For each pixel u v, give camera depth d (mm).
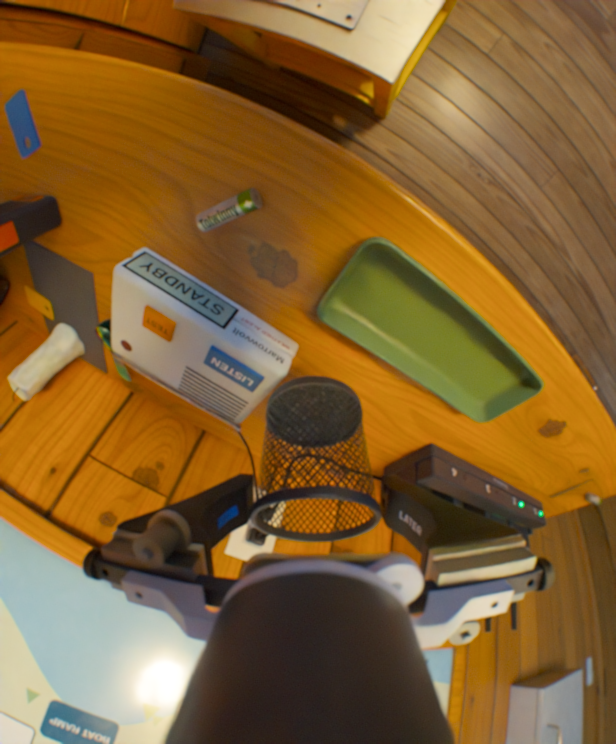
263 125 124
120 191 168
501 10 243
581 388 194
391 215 150
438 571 72
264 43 357
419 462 310
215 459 415
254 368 218
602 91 275
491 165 548
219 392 255
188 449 402
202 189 161
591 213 514
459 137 525
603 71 238
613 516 1225
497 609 62
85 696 153
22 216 148
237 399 257
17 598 176
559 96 342
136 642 218
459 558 77
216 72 508
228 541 352
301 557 67
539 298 773
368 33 192
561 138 417
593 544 1285
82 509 282
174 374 253
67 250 219
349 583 53
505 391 217
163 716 176
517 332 180
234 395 253
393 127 557
